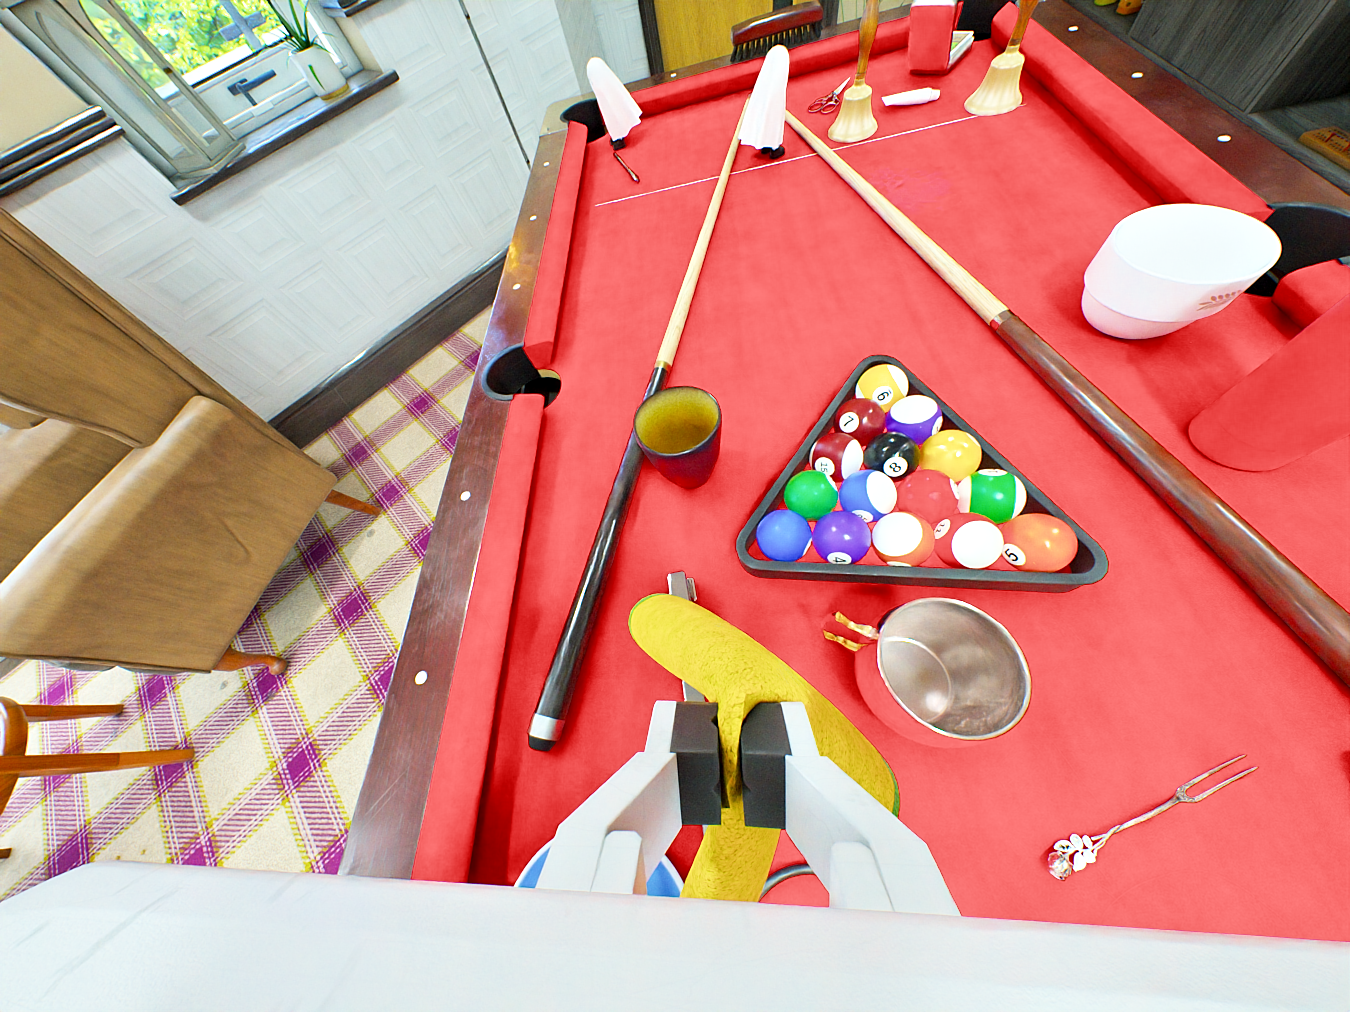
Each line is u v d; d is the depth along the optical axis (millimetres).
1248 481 362
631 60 2460
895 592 376
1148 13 1653
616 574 437
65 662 965
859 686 307
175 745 1286
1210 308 385
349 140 1439
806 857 77
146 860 1143
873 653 279
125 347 920
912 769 316
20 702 1481
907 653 350
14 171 1049
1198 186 478
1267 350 413
